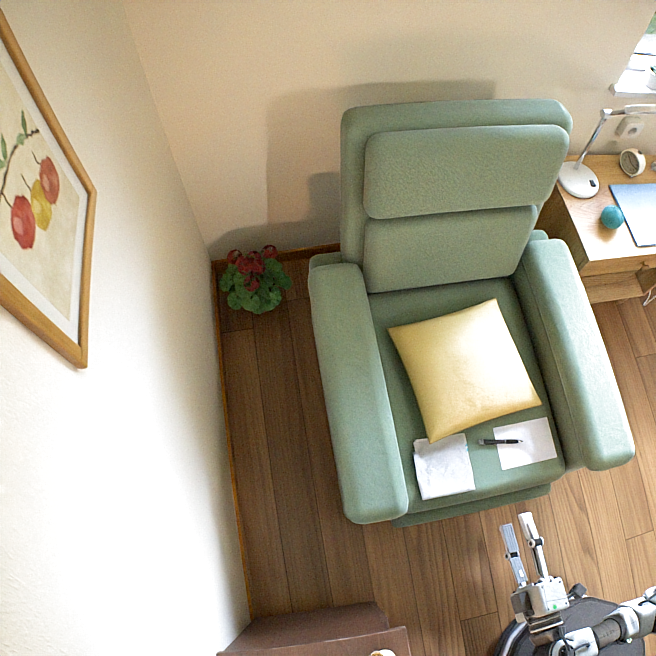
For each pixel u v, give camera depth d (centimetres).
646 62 144.5
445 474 140.8
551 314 144.0
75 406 62.4
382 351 155.6
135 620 66.0
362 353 137.8
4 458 43.3
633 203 161.8
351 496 124.2
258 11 110.2
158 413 101.8
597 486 184.3
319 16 114.3
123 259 92.2
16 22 50.3
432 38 124.6
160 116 136.1
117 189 92.1
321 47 123.6
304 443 191.8
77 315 65.4
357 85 138.0
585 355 137.7
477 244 143.7
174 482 104.4
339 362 136.8
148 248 111.8
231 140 150.9
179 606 88.5
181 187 161.9
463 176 118.8
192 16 107.9
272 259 195.3
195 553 109.4
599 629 80.7
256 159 160.9
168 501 97.2
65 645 45.0
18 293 48.1
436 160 113.4
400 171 115.0
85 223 71.4
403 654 99.9
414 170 115.3
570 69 137.8
